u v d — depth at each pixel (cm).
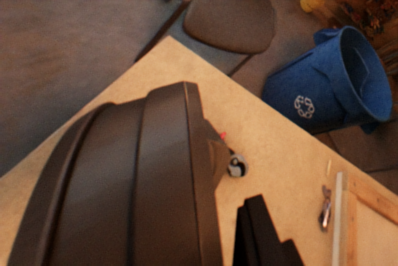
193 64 42.8
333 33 130.7
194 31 88.0
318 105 117.3
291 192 45.1
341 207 50.7
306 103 121.1
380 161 219.4
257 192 39.9
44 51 81.3
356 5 279.8
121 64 97.2
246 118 45.7
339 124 121.2
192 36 88.5
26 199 22.3
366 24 290.1
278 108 133.1
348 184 53.6
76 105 80.6
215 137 11.0
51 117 74.8
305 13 256.5
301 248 40.9
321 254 43.3
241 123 44.3
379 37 320.0
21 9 82.2
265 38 114.8
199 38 89.9
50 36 84.5
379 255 52.5
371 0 269.4
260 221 5.1
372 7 280.8
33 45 79.9
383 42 326.8
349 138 199.1
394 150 254.3
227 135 41.0
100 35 96.6
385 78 149.2
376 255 51.8
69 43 87.6
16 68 74.3
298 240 41.2
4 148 65.1
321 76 117.6
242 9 113.4
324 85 115.1
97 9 100.7
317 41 138.2
